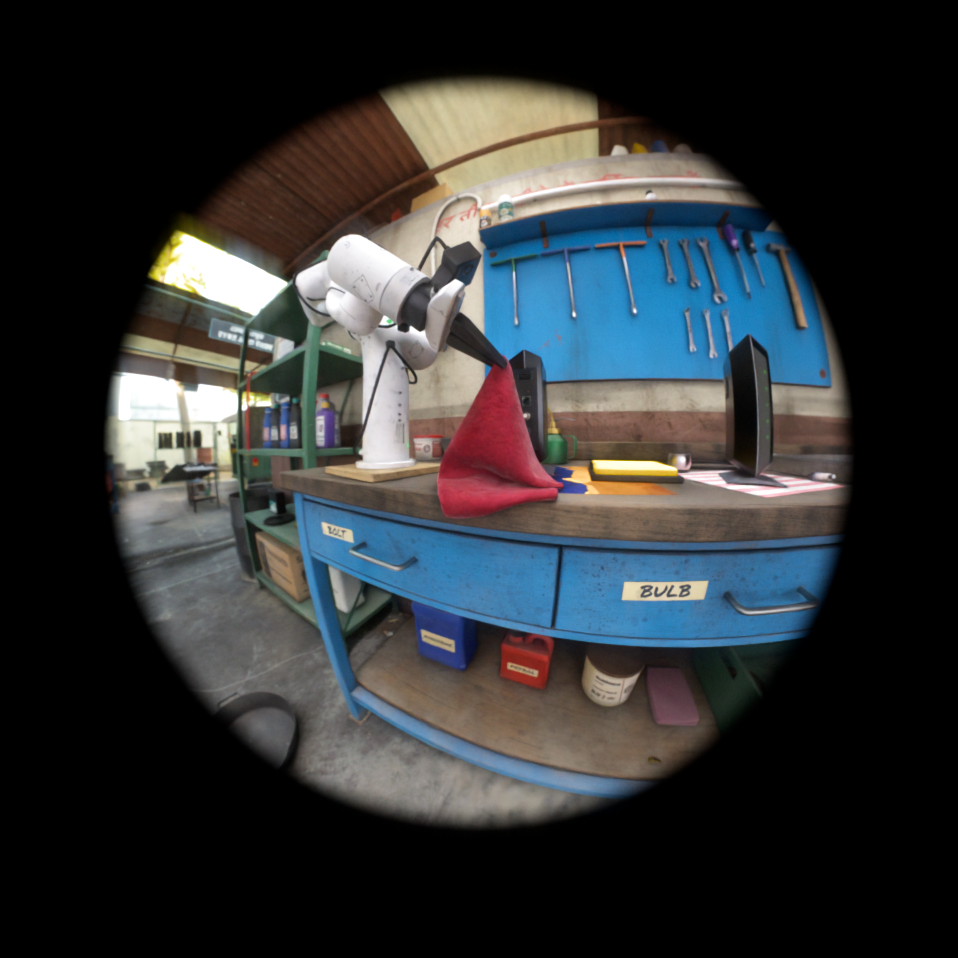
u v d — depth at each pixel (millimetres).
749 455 233
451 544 301
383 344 400
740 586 169
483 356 304
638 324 624
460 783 330
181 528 1550
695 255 516
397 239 988
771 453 217
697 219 465
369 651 790
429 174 842
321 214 1009
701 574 189
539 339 748
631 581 219
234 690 432
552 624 265
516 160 790
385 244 1020
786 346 425
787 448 444
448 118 569
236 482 4307
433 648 617
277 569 942
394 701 462
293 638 767
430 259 915
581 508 220
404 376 440
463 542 295
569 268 671
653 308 599
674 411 616
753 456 226
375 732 453
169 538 1295
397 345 421
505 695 497
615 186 583
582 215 583
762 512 148
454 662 592
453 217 862
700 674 408
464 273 283
